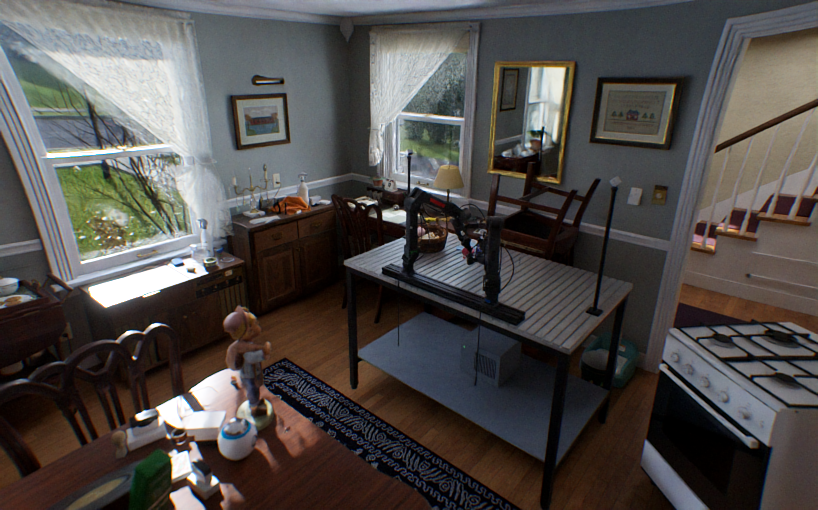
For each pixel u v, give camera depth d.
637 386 3.189
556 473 2.512
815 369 1.970
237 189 3.887
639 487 2.452
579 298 2.404
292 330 3.791
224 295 3.471
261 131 3.919
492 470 2.523
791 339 2.102
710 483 2.052
